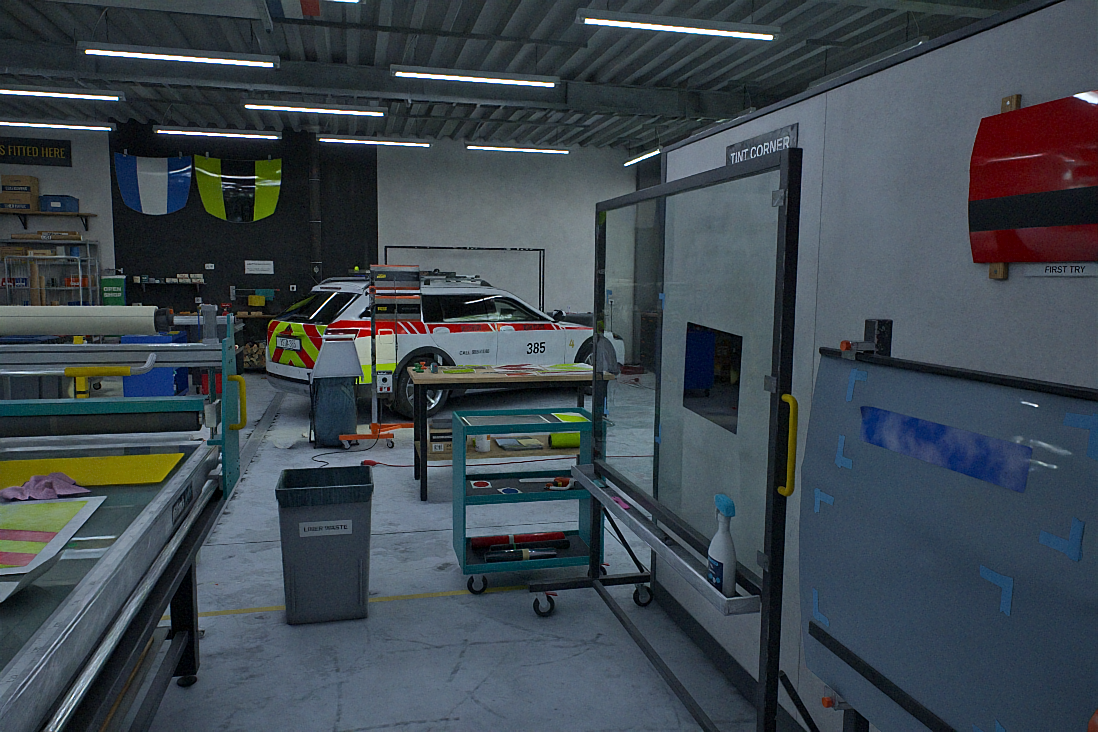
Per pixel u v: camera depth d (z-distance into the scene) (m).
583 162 13.532
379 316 7.117
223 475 2.793
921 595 1.391
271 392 10.265
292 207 12.499
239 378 2.869
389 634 3.418
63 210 11.426
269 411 8.877
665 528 3.684
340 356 6.857
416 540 4.626
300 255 12.606
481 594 3.856
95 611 1.593
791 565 2.622
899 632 1.454
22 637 1.419
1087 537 1.083
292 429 7.859
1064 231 1.559
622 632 3.462
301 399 9.726
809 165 2.483
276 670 3.100
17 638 1.415
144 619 1.846
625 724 2.753
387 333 8.056
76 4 6.463
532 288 13.563
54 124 9.885
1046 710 1.146
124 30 7.514
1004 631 1.214
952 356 1.904
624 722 2.765
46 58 7.763
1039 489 1.163
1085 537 1.086
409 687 2.982
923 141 1.989
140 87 9.532
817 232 2.446
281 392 10.280
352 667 3.129
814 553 1.714
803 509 1.751
